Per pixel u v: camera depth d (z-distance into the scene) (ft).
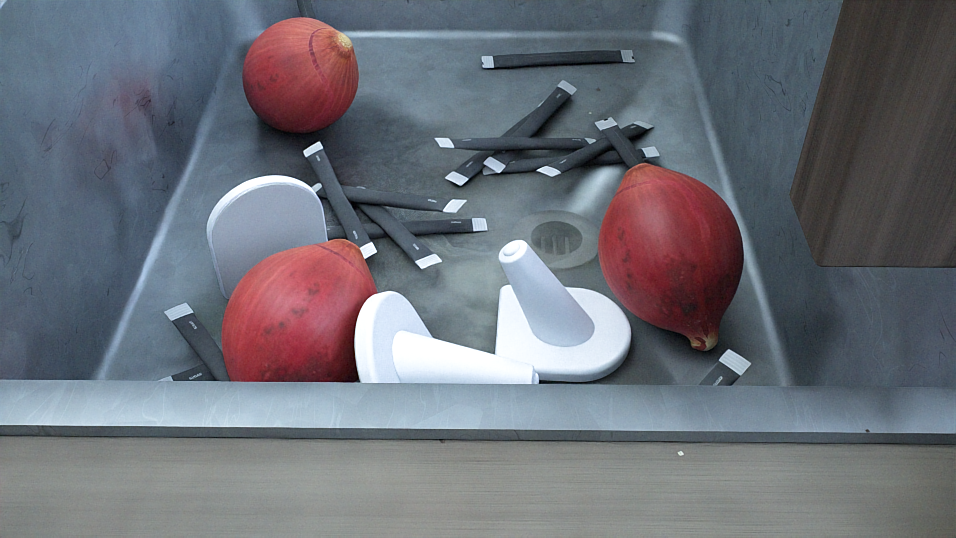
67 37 1.443
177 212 1.800
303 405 0.744
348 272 1.363
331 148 1.959
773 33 1.664
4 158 1.254
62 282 1.393
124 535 0.673
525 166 1.879
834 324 1.332
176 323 1.502
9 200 1.262
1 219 1.241
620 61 2.212
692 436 0.728
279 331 1.296
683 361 1.508
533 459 0.722
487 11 2.280
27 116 1.317
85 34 1.503
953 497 0.695
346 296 1.334
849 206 0.829
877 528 0.675
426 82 2.155
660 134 1.993
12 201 1.269
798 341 1.462
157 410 0.740
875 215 0.836
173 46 1.878
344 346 1.326
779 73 1.620
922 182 0.811
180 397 0.750
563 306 1.457
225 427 0.728
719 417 0.733
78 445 0.733
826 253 0.867
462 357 1.327
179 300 1.618
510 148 1.874
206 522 0.681
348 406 0.743
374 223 1.743
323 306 1.310
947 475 0.709
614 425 0.728
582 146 1.932
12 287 1.259
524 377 1.326
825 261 0.874
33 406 0.744
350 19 2.298
